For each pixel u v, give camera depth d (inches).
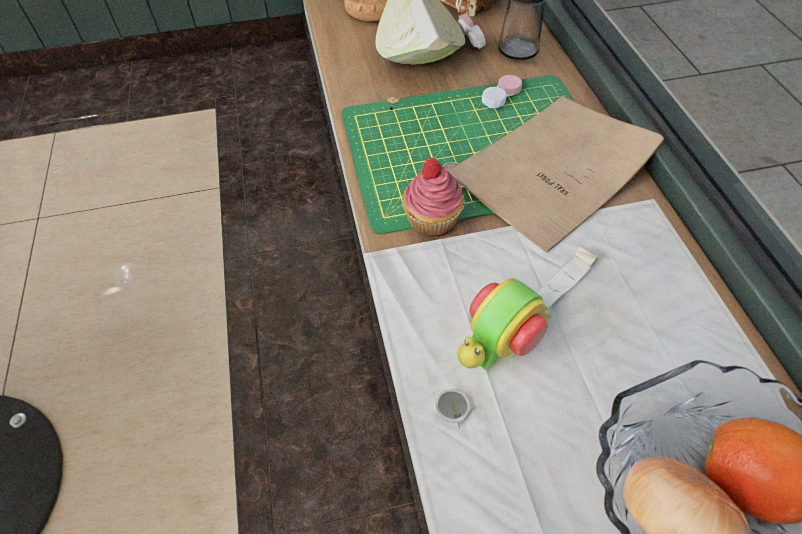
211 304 49.22
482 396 19.78
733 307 21.79
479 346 19.03
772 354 20.59
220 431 42.53
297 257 52.10
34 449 41.17
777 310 20.53
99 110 65.11
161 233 54.07
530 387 19.95
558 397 19.71
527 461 18.43
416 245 23.79
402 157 26.87
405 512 38.94
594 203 24.73
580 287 22.40
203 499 39.66
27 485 39.60
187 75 68.78
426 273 22.93
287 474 40.58
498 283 20.50
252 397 44.09
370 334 47.21
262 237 53.57
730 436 17.30
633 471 16.12
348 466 40.84
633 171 25.34
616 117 28.10
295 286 50.20
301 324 47.89
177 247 53.03
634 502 15.46
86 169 59.41
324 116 61.87
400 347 20.97
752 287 21.20
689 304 21.86
